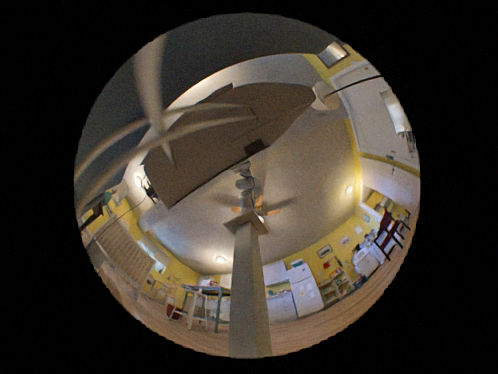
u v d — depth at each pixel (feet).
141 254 2.681
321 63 2.545
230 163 1.650
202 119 1.384
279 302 4.629
